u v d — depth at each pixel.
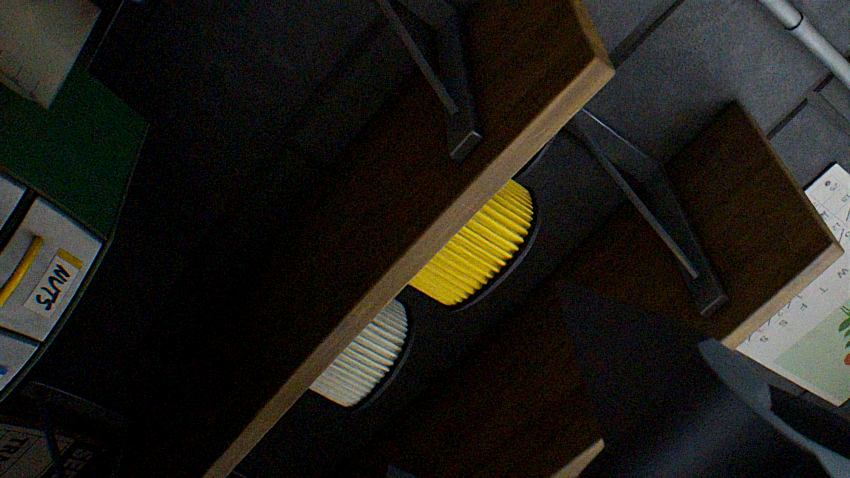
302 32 0.758
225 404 0.681
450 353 0.978
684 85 0.922
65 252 0.433
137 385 0.844
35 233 0.420
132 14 0.681
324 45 0.771
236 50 0.739
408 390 0.984
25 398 0.796
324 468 1.003
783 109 0.978
